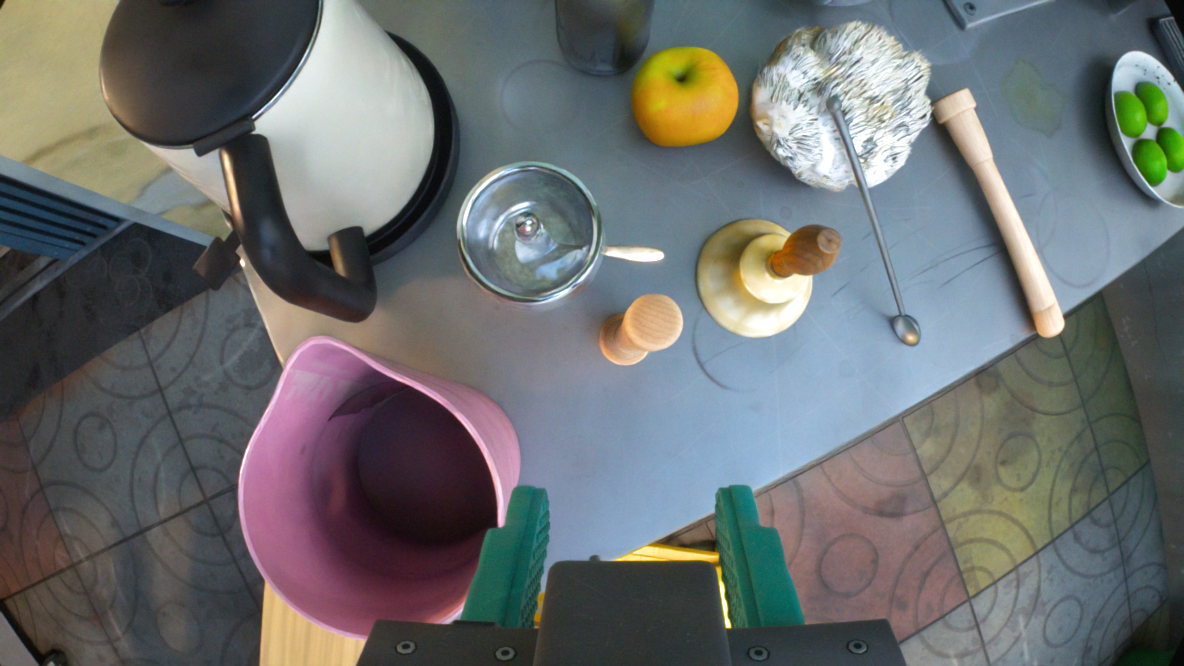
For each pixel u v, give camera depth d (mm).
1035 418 1241
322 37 294
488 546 195
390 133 392
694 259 497
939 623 1222
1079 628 1225
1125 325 1210
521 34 502
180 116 274
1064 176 505
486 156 498
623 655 109
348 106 337
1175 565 1192
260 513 314
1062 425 1242
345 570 360
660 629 114
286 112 298
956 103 472
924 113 435
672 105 434
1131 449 1242
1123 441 1243
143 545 1205
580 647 111
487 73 501
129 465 1212
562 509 489
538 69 501
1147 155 487
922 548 1228
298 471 362
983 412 1240
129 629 1196
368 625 309
